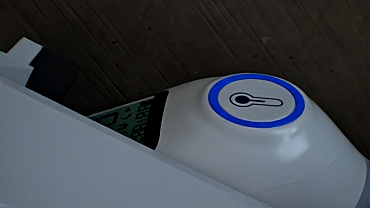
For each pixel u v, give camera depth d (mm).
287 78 175
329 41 169
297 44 170
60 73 158
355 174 157
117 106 173
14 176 95
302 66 173
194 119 152
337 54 170
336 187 153
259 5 166
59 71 159
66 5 171
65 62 165
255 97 156
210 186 120
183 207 110
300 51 171
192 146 148
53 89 155
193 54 174
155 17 170
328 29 167
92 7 171
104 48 176
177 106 158
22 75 152
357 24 166
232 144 147
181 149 148
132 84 180
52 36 175
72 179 101
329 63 171
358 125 179
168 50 174
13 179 94
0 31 176
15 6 172
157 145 152
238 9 167
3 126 105
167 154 149
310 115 153
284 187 148
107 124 169
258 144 147
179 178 117
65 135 112
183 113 155
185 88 164
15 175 95
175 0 168
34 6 172
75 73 165
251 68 174
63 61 165
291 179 148
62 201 95
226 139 147
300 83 175
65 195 97
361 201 157
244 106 153
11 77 149
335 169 153
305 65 172
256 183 146
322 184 151
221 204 116
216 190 120
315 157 150
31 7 172
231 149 146
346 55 170
